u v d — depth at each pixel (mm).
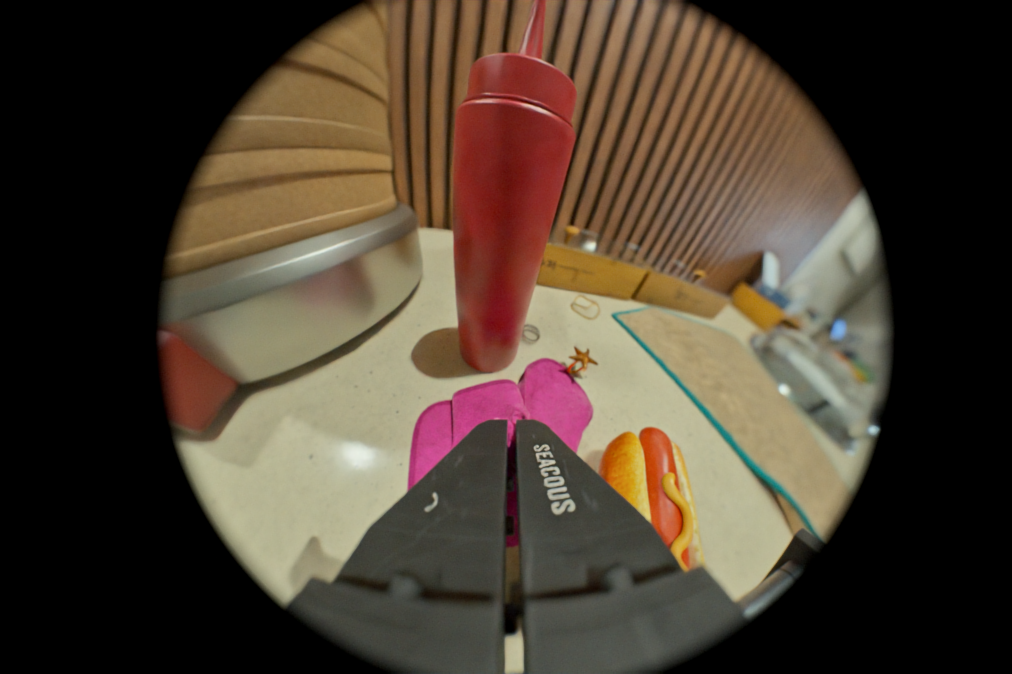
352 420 95
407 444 96
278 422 76
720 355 238
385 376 124
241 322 57
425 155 290
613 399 151
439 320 179
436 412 113
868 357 510
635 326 240
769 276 436
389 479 80
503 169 55
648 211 380
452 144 278
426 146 282
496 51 175
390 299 147
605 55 177
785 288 541
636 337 221
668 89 202
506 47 177
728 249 438
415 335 159
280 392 89
